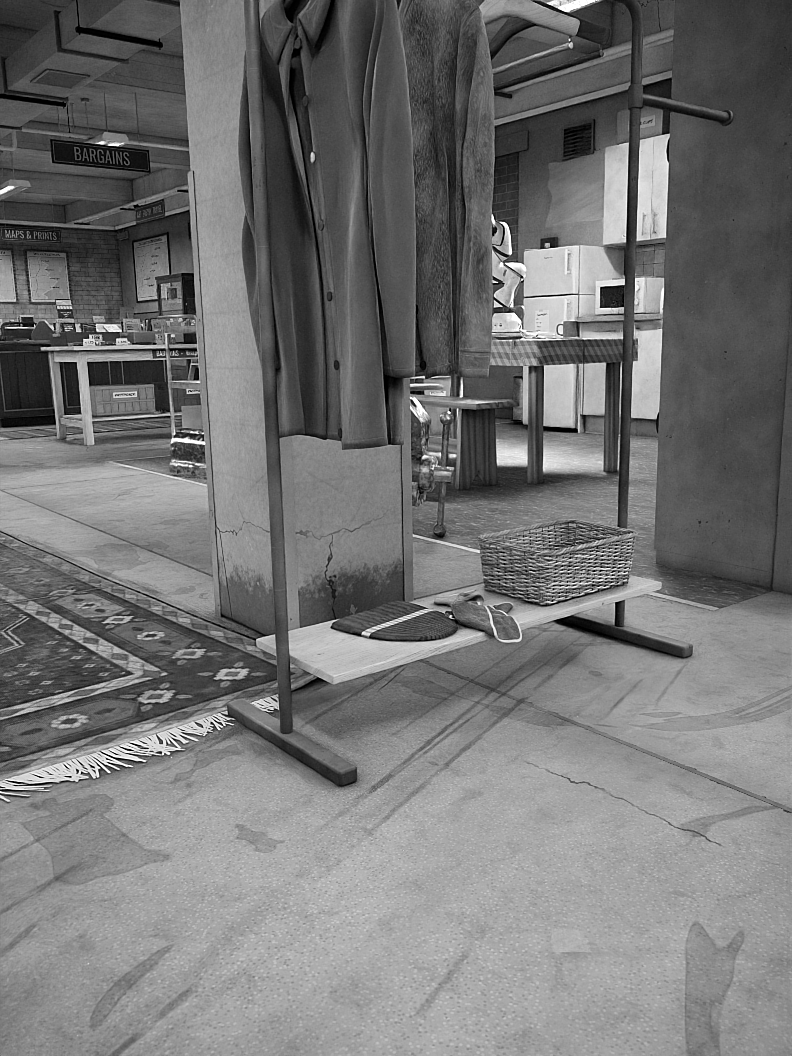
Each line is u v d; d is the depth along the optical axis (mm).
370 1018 1059
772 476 2747
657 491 3080
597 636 2387
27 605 2760
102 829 1483
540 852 1393
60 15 6098
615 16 7208
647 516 3941
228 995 1101
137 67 8148
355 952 1174
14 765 1708
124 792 1605
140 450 6764
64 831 1480
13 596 2863
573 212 7807
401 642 1819
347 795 1579
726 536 2899
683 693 1997
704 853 1382
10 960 1171
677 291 2911
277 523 1675
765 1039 1016
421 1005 1078
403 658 1743
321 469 2305
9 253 14355
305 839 1442
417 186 1672
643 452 6080
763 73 2593
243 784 1625
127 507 4409
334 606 2394
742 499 2836
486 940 1192
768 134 2607
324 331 1724
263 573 2380
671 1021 1045
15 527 3975
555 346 4707
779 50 2549
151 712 1942
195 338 7600
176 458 3768
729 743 1750
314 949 1181
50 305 14861
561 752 1726
